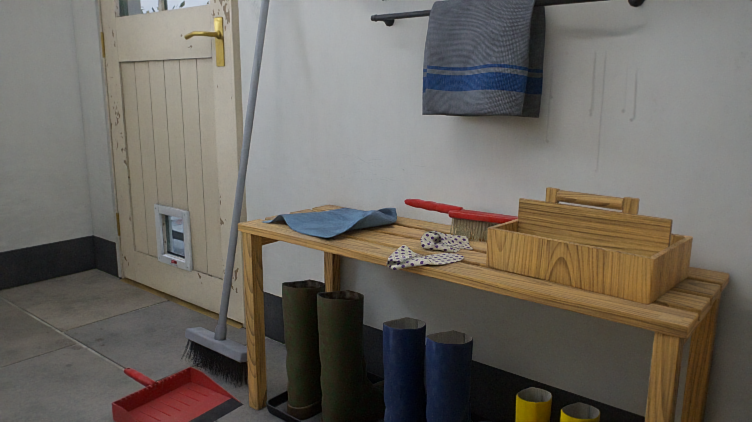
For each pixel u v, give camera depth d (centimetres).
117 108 242.2
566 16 121.3
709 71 106.7
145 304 231.1
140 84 229.7
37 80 246.9
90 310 224.6
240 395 162.9
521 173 133.0
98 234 270.5
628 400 125.5
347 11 157.6
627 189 118.9
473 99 124.8
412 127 150.0
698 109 108.7
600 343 127.4
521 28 118.1
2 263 245.9
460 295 148.7
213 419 150.7
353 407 143.9
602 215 105.0
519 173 133.3
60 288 249.0
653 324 87.0
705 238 111.3
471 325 147.9
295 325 144.2
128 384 168.6
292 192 182.5
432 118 145.8
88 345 194.0
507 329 141.5
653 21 111.2
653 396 89.1
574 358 131.8
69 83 257.0
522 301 137.8
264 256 196.1
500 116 134.1
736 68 104.0
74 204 265.6
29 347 192.3
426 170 149.4
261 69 182.8
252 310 149.7
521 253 106.6
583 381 131.3
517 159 133.1
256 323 150.7
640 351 122.3
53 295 240.6
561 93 124.4
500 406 146.1
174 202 227.3
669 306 93.4
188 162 217.1
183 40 206.2
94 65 248.7
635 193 118.1
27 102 245.1
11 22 236.7
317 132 171.7
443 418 121.1
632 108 115.9
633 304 92.6
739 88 104.2
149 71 224.3
